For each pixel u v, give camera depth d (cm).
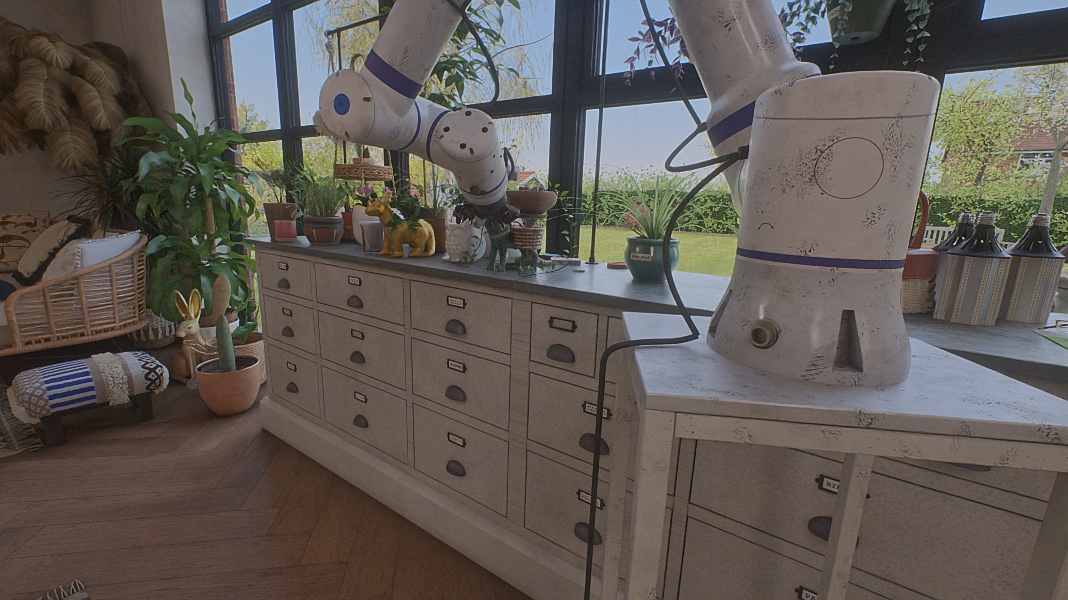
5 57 252.5
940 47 99.2
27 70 251.5
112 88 274.1
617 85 142.2
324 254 157.5
